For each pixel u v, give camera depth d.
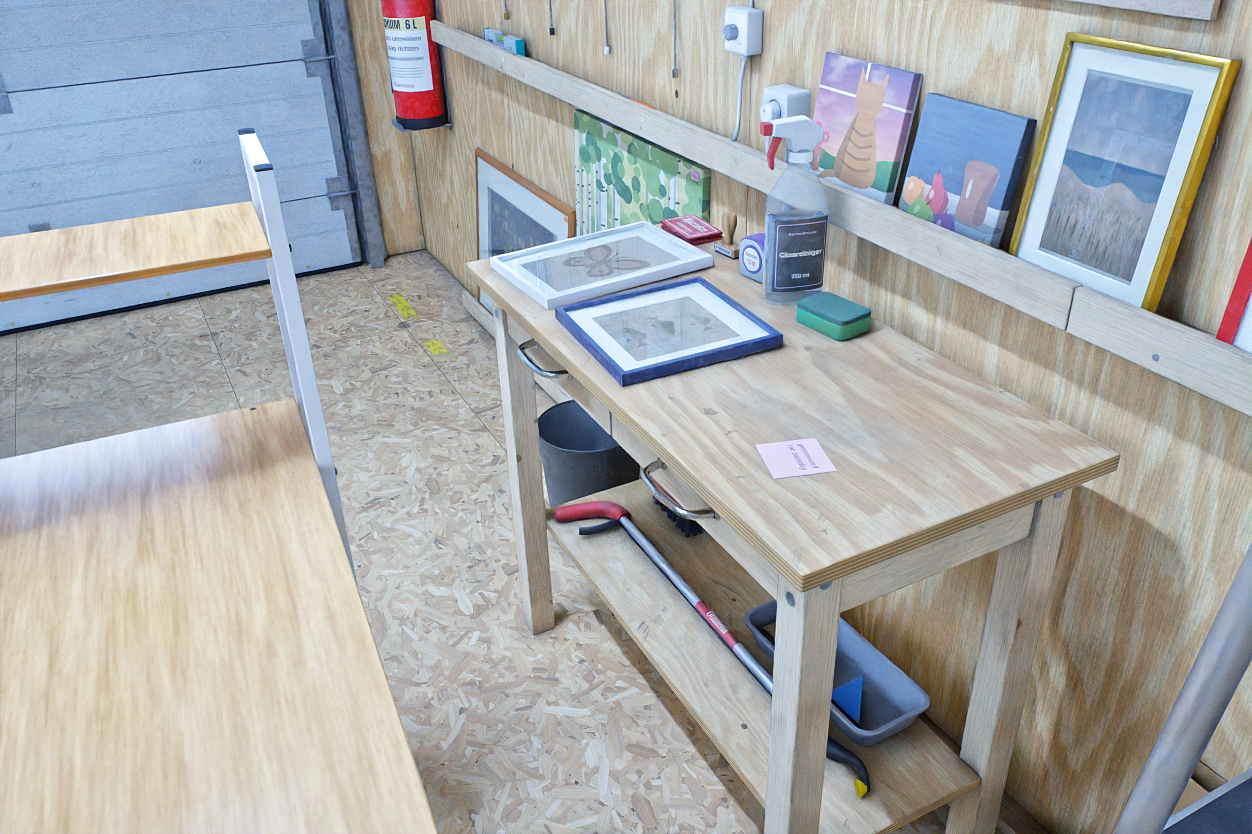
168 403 3.025
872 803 1.397
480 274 1.706
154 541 1.186
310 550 1.163
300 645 1.026
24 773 0.893
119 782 0.881
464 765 1.814
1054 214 1.239
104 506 1.252
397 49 3.185
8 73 3.159
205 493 1.272
